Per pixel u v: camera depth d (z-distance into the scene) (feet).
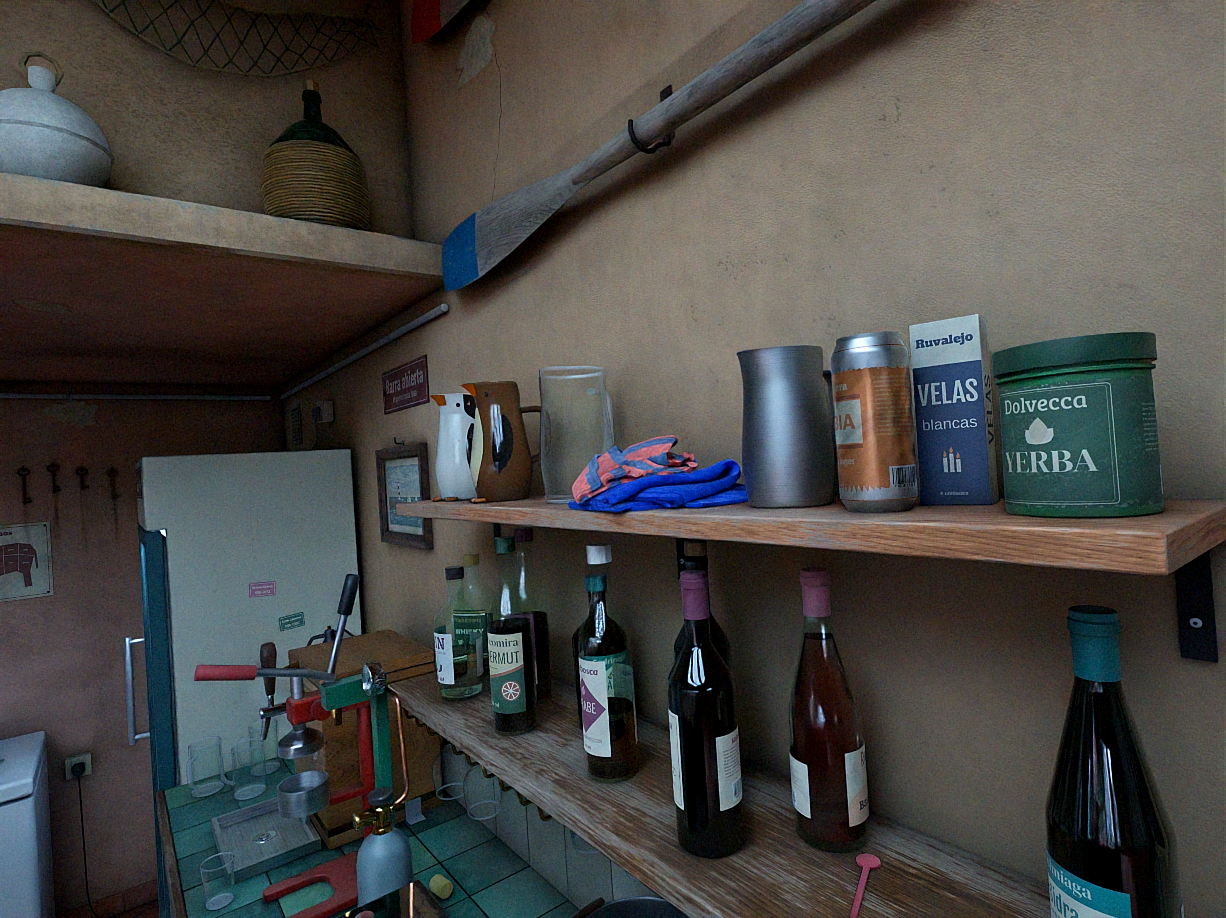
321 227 4.634
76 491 8.832
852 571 2.530
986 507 1.821
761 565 2.885
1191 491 1.727
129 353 7.241
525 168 4.310
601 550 2.904
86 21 4.495
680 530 2.242
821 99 2.548
